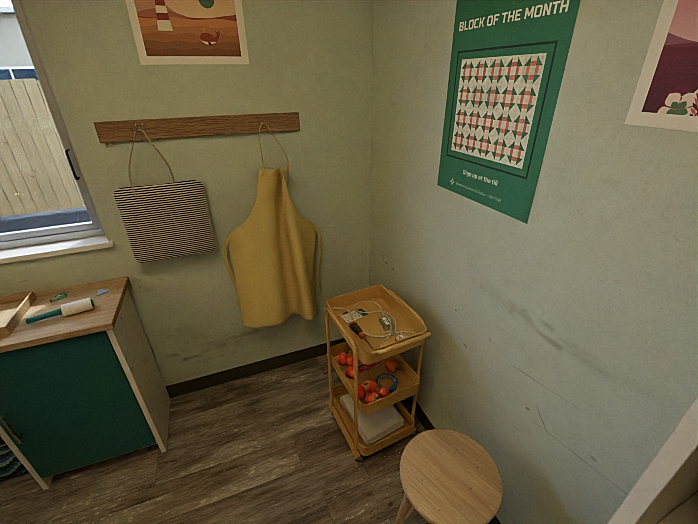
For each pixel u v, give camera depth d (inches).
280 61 58.67
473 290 49.43
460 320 53.76
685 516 19.02
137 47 50.52
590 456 35.98
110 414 59.65
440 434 46.12
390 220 70.03
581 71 29.71
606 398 33.17
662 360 27.90
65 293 58.60
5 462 61.04
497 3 36.34
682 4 22.49
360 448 63.33
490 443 52.19
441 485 40.22
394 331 59.51
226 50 54.98
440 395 64.03
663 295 27.02
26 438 55.52
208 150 60.49
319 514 58.23
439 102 48.65
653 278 27.49
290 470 65.04
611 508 34.62
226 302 74.97
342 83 64.18
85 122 52.06
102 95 51.44
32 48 48.77
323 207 73.91
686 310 25.72
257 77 58.41
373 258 82.13
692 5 22.02
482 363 50.54
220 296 73.79
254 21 54.72
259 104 60.38
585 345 34.33
